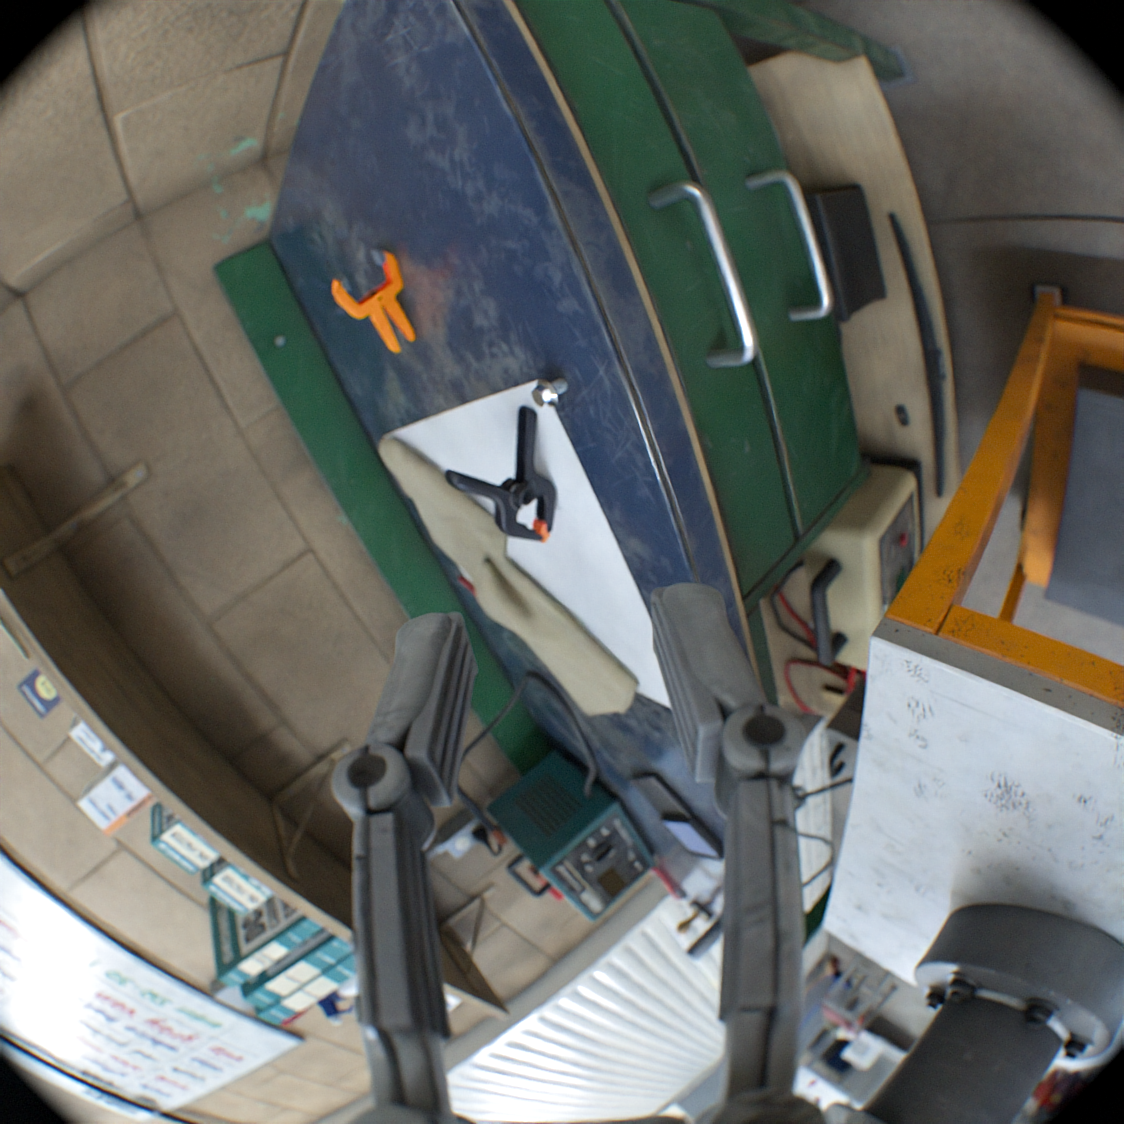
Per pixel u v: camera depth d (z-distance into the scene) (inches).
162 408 22.49
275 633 28.79
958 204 21.93
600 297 9.19
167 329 21.52
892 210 20.31
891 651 7.61
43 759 20.70
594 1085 66.93
